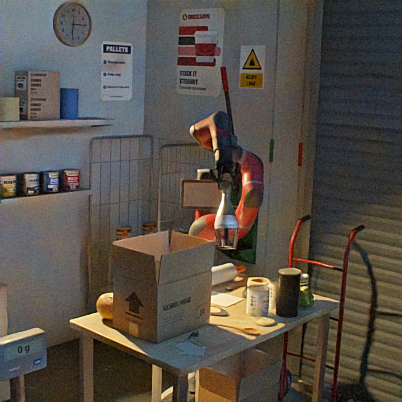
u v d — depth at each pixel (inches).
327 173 151.74
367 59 142.37
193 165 182.42
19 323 170.49
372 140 143.49
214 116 109.35
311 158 152.20
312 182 152.69
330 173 151.23
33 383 156.18
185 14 178.59
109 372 165.08
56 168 172.77
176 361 91.19
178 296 99.40
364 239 146.47
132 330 99.85
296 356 146.72
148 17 188.47
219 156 107.37
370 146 143.73
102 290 191.35
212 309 112.45
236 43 167.90
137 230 190.81
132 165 193.34
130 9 183.82
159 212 158.18
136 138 192.99
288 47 157.35
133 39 186.39
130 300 99.48
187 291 100.93
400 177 139.24
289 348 166.37
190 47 178.60
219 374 117.49
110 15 178.73
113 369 167.01
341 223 150.20
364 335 148.18
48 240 174.10
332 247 152.40
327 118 150.40
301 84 156.02
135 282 98.29
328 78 149.48
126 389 156.04
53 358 171.67
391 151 140.47
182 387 91.48
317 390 122.48
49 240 174.35
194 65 178.29
